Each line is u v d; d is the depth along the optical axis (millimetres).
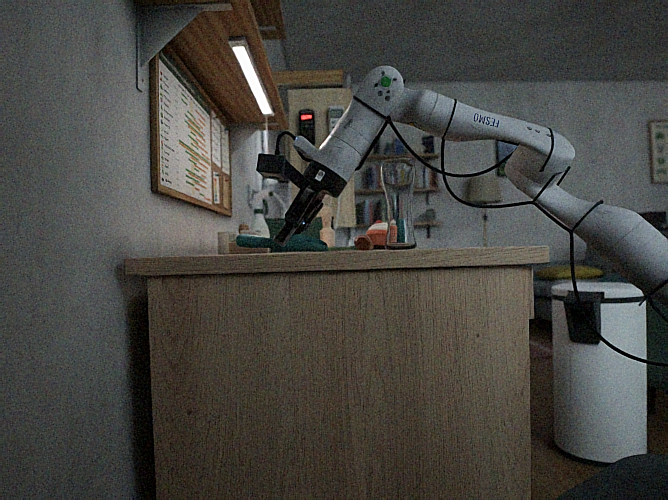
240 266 698
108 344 680
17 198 482
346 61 4142
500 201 4515
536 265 4217
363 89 777
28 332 494
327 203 2186
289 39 3669
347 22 3416
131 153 783
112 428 680
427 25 3490
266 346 710
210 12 844
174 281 710
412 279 712
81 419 595
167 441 708
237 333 710
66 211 578
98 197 663
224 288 710
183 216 1065
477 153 4682
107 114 696
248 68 1075
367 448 710
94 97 656
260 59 1065
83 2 624
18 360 475
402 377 711
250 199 1956
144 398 805
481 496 711
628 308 1490
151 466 821
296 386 710
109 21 704
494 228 4679
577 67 4365
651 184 4691
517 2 3162
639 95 4695
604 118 4692
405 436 710
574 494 808
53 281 545
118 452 695
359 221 4483
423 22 3441
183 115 1050
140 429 781
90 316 630
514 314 712
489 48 3922
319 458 709
